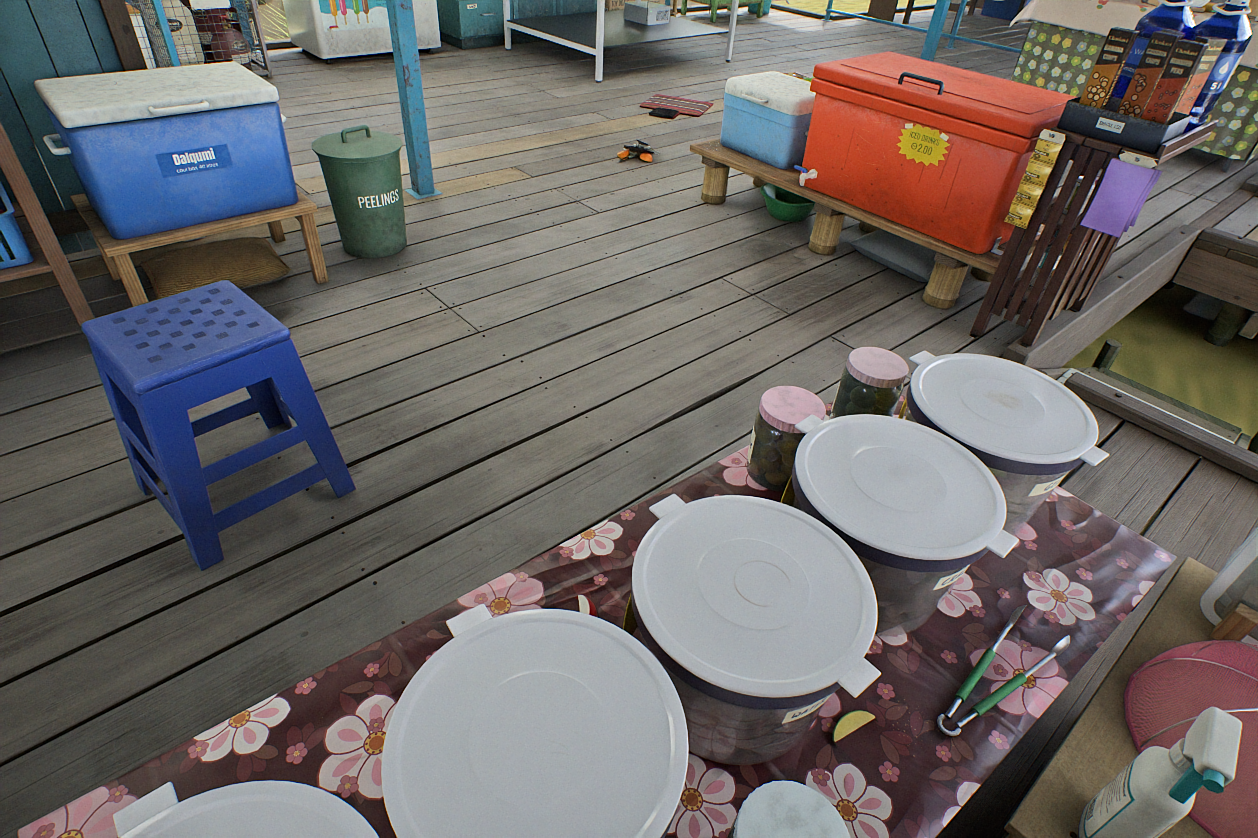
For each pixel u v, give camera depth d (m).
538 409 2.110
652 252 2.994
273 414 1.950
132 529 1.663
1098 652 1.556
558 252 2.944
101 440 1.894
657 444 2.019
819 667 0.731
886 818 0.813
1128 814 0.754
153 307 1.534
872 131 2.682
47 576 1.547
